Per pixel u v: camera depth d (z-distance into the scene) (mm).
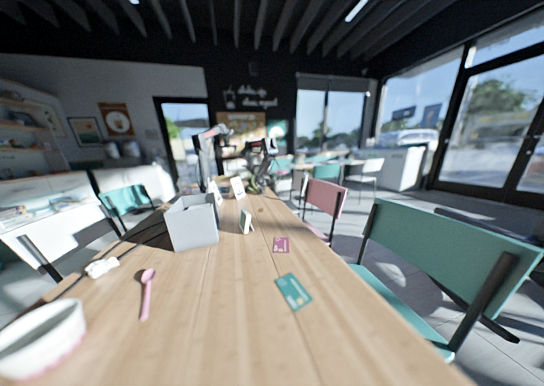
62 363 235
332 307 299
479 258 394
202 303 320
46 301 342
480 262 392
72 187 2392
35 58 2305
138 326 282
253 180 1088
